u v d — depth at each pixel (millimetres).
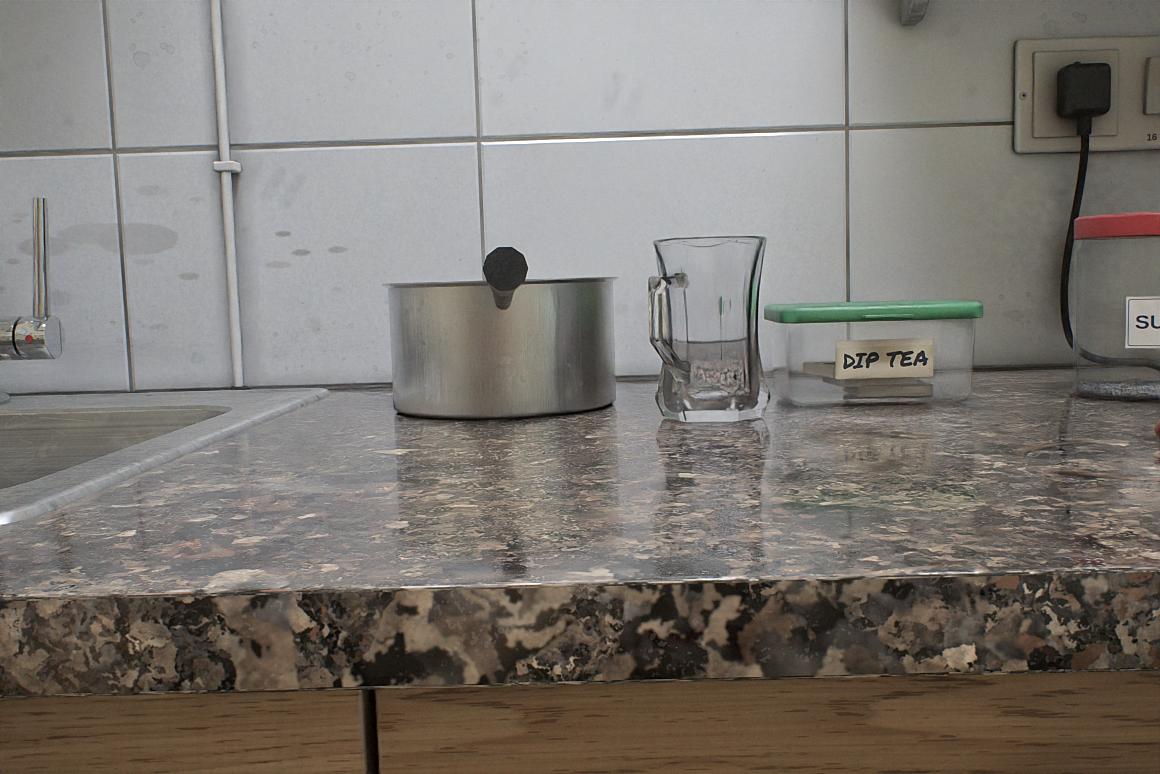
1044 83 868
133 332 910
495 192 894
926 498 399
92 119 893
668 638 304
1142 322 651
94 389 915
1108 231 659
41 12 885
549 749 349
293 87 888
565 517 385
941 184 889
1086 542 328
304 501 429
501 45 883
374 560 333
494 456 526
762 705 347
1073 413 617
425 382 676
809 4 876
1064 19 875
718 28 879
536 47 882
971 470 452
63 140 895
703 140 888
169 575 322
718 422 625
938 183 889
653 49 881
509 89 886
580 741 349
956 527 353
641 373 907
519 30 881
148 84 889
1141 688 344
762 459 494
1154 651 302
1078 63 866
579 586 303
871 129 885
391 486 455
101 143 895
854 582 302
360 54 885
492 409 663
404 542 355
